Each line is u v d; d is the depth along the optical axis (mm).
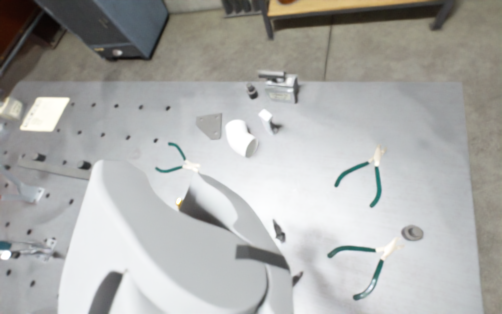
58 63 2602
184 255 87
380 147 469
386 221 418
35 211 662
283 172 505
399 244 400
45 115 822
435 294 363
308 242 439
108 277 95
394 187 435
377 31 1606
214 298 76
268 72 513
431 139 449
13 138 824
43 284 564
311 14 1591
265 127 541
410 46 1494
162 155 613
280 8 1635
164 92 701
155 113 678
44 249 599
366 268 400
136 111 703
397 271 386
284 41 1805
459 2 1517
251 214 139
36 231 633
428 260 381
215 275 85
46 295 550
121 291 81
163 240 89
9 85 2716
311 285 412
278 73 506
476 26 1423
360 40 1616
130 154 645
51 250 592
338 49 1638
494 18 1411
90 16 1777
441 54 1417
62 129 768
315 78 1599
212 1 2125
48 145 756
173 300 75
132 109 712
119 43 2003
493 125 1196
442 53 1417
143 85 740
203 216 158
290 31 1827
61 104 819
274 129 537
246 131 533
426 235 394
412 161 443
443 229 391
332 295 398
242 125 531
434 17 1526
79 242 110
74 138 734
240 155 549
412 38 1512
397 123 478
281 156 520
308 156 503
